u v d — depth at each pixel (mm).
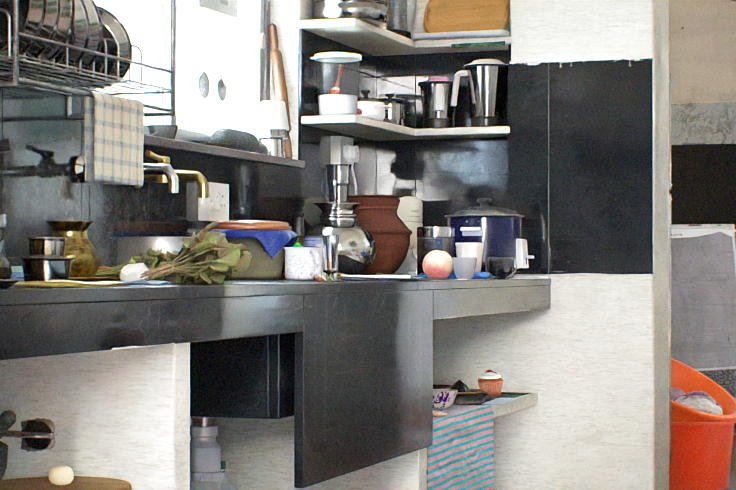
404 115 5051
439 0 5192
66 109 3458
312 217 4762
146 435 2663
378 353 3495
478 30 5095
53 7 2930
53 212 3409
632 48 4877
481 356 5017
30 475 2732
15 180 3273
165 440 2651
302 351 3102
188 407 2694
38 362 2730
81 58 3113
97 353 2694
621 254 4877
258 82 4657
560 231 4938
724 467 6117
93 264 2845
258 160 4377
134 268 2866
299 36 4690
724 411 6299
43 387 2726
